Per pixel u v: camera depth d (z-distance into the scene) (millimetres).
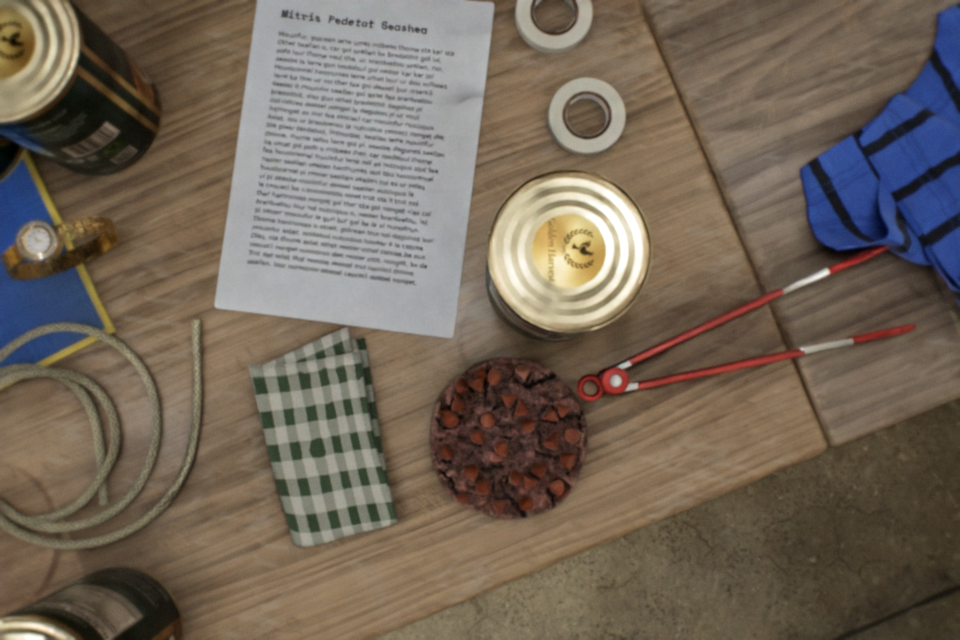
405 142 579
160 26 584
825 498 1474
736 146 579
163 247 574
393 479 565
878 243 546
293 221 575
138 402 568
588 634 1459
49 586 560
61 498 564
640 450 566
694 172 578
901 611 1462
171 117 580
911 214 566
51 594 492
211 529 562
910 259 557
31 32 459
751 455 566
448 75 582
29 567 561
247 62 583
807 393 573
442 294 572
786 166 578
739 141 580
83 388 568
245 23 585
